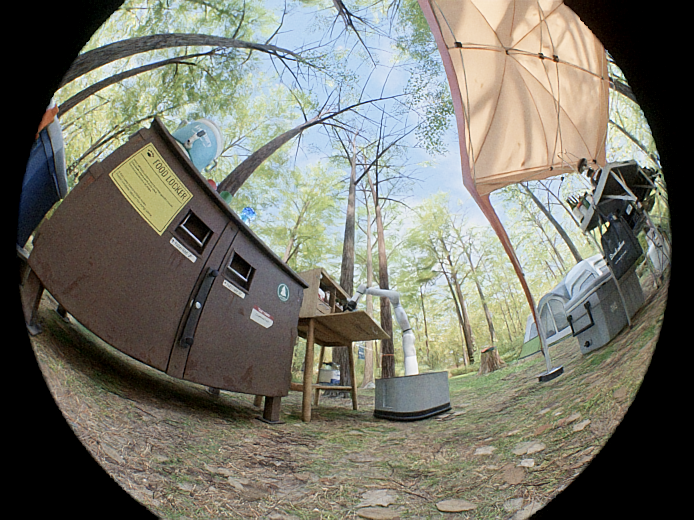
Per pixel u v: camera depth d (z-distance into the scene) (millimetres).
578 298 556
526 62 786
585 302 477
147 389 307
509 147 1453
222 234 694
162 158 432
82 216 145
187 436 190
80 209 136
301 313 1278
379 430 618
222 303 616
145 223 374
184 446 141
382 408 936
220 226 690
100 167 188
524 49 638
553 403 197
